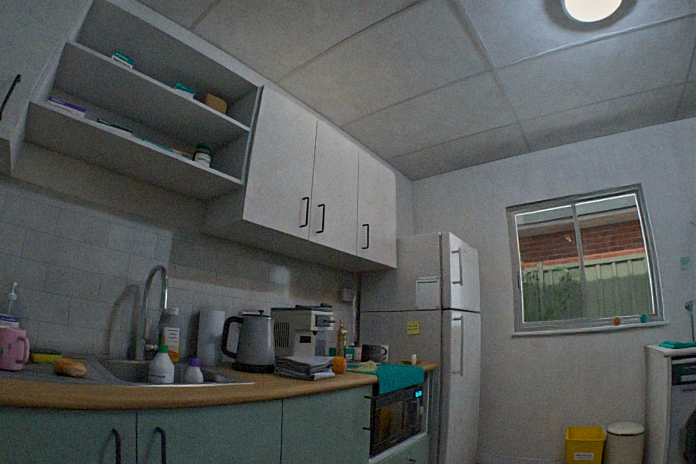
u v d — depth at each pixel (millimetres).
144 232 1198
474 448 1891
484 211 2623
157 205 1264
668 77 1351
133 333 1098
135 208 1187
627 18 1094
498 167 2618
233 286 1493
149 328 1152
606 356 1767
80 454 474
